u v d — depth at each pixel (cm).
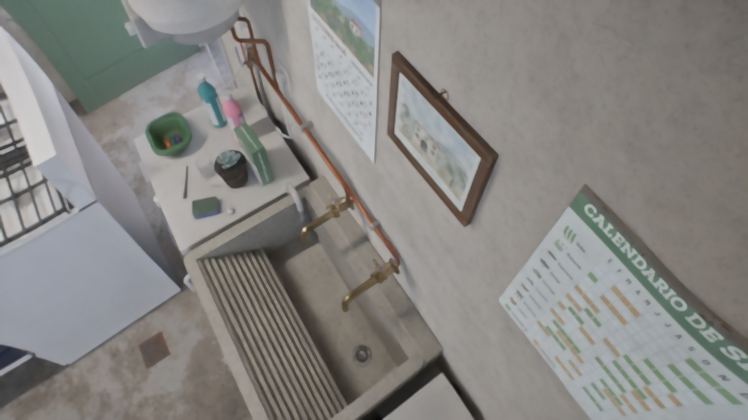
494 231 75.7
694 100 36.0
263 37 151.4
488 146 65.0
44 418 202.7
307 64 123.0
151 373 213.3
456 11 58.1
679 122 38.0
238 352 134.0
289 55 134.0
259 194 165.3
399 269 136.1
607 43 40.8
